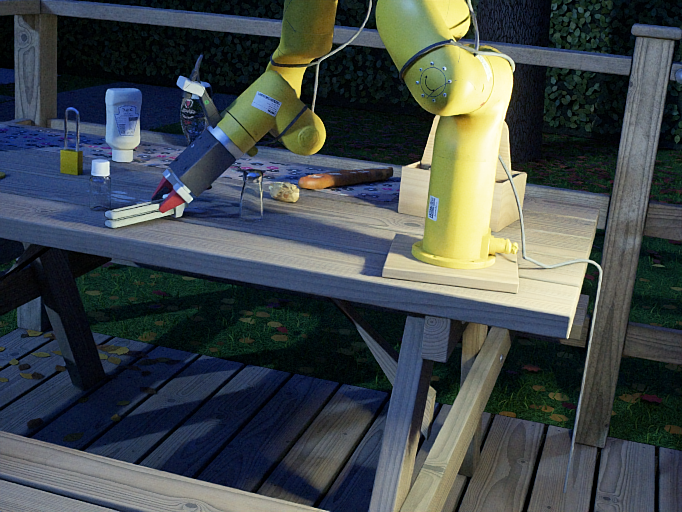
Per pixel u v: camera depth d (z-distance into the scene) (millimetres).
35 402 2579
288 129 1622
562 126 7720
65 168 1872
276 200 1803
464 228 1423
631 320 3599
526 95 6330
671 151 7462
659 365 3190
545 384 2969
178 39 8510
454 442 1673
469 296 1360
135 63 8687
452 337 1418
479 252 1446
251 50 8341
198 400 2673
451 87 1303
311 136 1635
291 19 1564
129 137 1996
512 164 6389
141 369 2838
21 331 3035
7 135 2188
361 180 1974
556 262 1556
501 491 2328
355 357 3021
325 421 2614
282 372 2900
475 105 1351
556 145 7276
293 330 3236
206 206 1721
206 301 3436
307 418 2621
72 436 2414
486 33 6298
